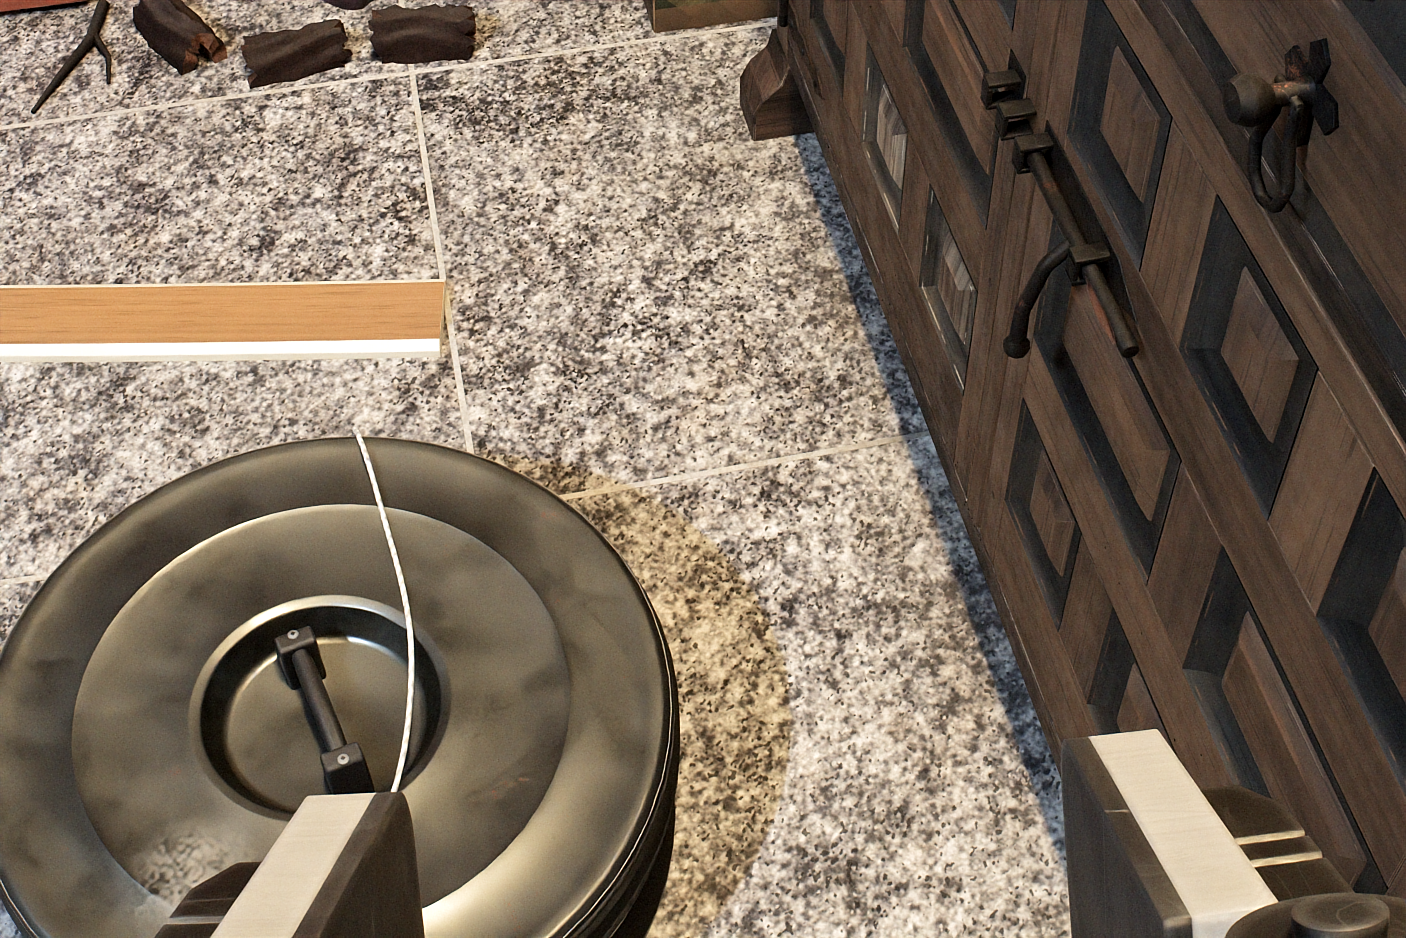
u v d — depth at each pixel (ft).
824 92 4.605
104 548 3.570
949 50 3.544
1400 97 1.867
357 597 3.497
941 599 3.997
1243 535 2.467
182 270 4.711
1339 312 2.130
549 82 5.292
